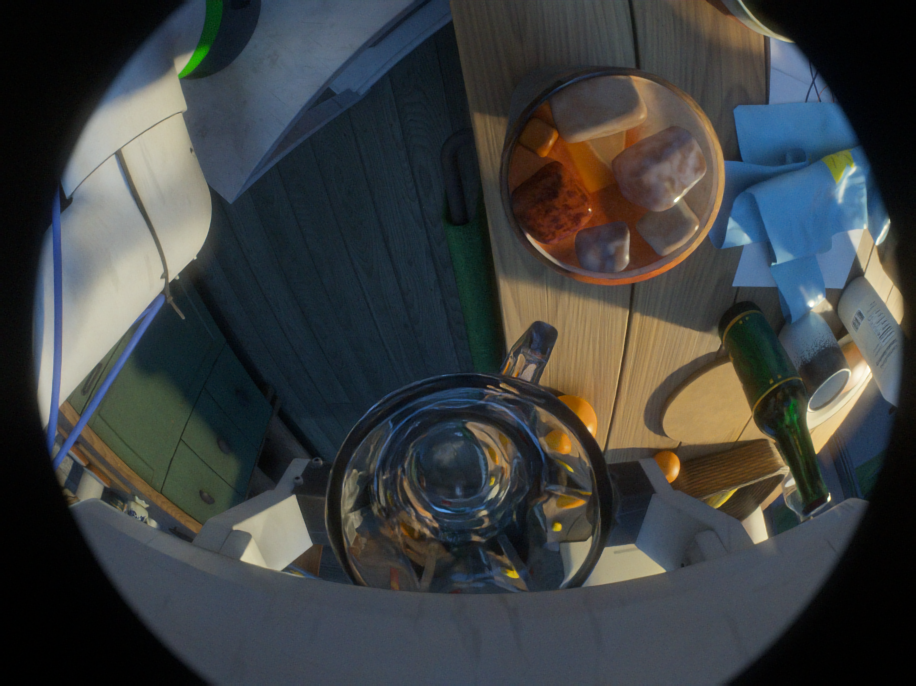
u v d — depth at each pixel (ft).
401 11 0.955
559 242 0.498
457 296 4.736
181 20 0.546
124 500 3.412
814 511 0.636
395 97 3.171
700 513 0.232
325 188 3.803
